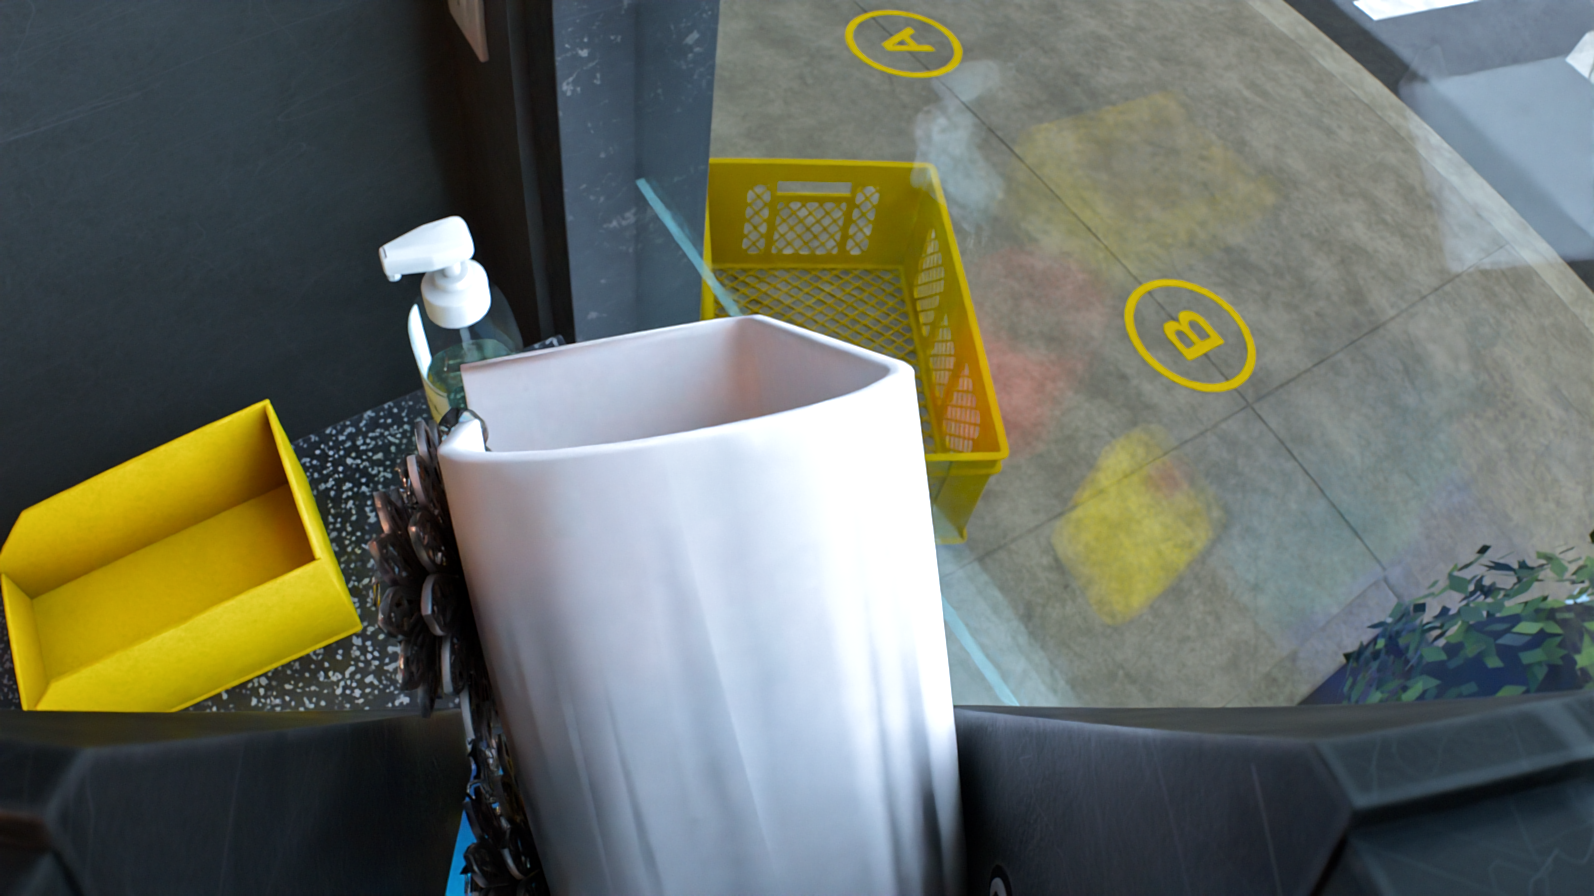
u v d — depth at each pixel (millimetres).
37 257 602
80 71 527
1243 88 2490
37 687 441
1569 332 2163
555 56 521
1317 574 1677
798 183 2057
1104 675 1535
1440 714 52
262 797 63
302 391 870
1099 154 2232
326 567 455
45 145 547
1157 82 2438
